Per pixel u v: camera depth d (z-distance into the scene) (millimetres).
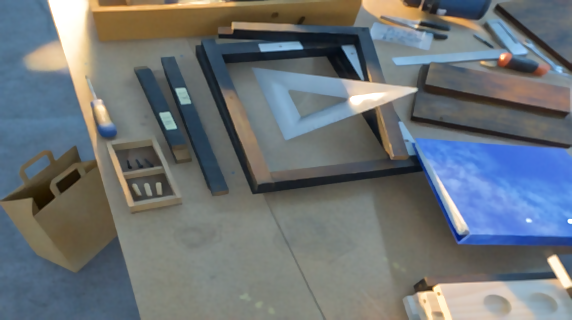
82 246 1423
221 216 805
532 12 1205
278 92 976
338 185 866
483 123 968
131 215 791
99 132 863
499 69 1094
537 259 809
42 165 1711
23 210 1235
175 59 984
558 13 1210
